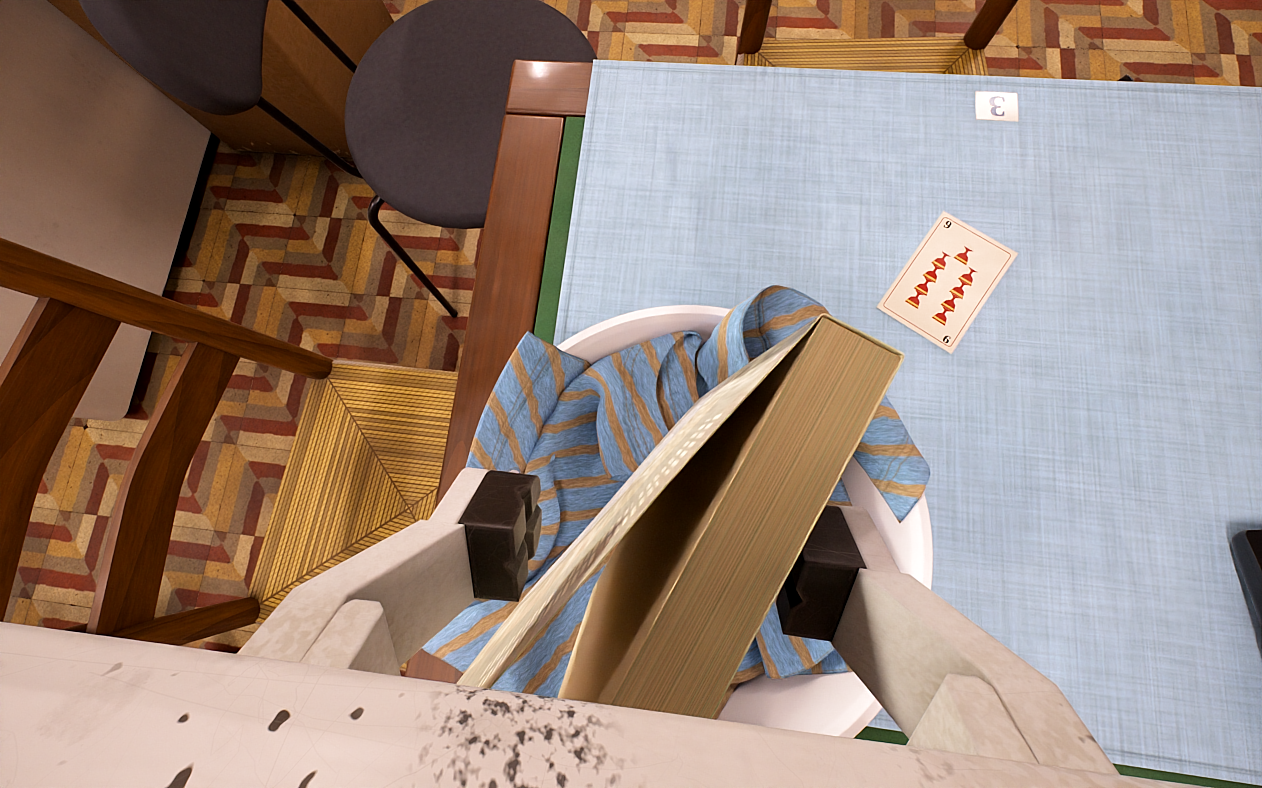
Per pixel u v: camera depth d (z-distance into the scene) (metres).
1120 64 1.192
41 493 1.160
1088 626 0.311
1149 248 0.355
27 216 0.929
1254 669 0.301
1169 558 0.316
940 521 0.329
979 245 0.362
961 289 0.357
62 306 0.408
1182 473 0.325
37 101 0.927
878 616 0.073
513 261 0.387
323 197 1.265
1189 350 0.340
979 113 0.384
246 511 1.119
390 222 1.238
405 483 0.651
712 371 0.314
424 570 0.075
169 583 1.100
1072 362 0.343
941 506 0.331
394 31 0.787
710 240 0.378
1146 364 0.340
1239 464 0.324
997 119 0.382
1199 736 0.296
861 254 0.368
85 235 1.023
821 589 0.078
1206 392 0.334
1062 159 0.372
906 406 0.345
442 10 0.786
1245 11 1.197
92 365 0.442
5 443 0.400
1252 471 0.322
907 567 0.275
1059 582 0.317
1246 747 0.294
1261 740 0.294
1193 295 0.347
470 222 0.728
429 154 0.733
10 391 0.393
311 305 1.209
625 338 0.319
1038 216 0.365
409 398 0.670
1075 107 0.380
